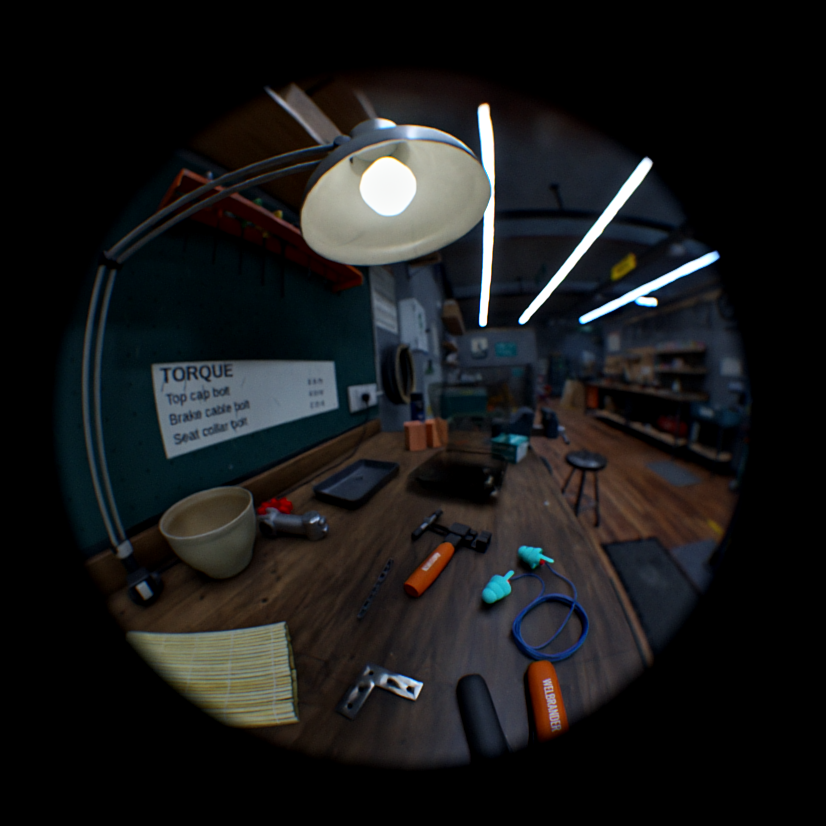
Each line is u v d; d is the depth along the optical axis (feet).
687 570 1.685
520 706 0.270
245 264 1.333
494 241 10.699
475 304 26.948
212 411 1.216
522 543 0.981
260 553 1.010
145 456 0.772
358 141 0.235
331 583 0.851
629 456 7.056
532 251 12.750
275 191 1.399
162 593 0.552
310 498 1.667
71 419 0.376
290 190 1.448
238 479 1.453
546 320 28.197
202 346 1.119
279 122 0.675
